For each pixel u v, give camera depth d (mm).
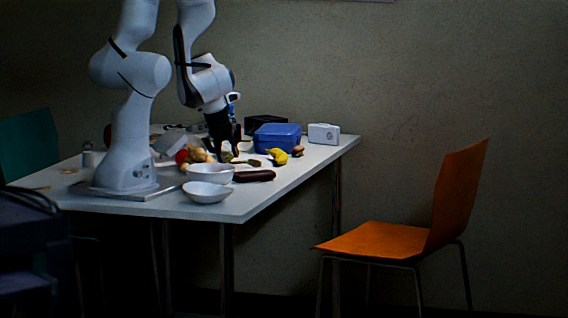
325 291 5131
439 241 4437
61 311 2245
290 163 4432
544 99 4881
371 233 4701
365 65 4968
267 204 3926
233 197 3917
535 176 4931
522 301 5012
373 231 4726
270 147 4567
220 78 4185
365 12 4937
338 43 4971
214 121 4305
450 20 4891
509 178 4947
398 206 5031
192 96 4138
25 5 5152
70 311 2259
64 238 2236
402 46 4935
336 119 5018
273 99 5045
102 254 4577
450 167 4328
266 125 4689
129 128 3900
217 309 5209
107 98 5154
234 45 5037
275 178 4195
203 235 5177
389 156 5007
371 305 5102
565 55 4844
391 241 4612
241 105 5069
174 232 5195
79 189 3885
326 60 4989
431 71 4932
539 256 4975
